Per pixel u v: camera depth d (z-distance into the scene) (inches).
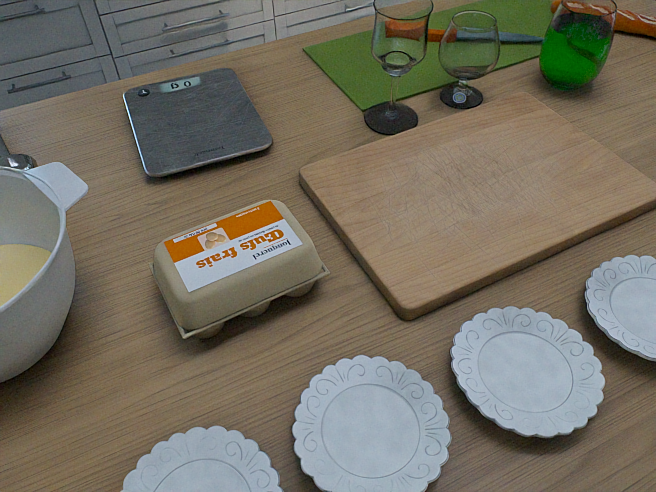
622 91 32.69
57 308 19.36
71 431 19.38
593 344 21.17
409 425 18.50
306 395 19.00
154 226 26.14
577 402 18.72
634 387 19.92
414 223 24.58
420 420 18.53
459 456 18.42
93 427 19.46
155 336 21.96
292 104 32.72
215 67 35.83
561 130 28.86
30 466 18.59
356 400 19.18
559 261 24.00
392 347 21.32
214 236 21.71
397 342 21.47
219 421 19.48
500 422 18.13
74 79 75.99
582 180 26.19
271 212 22.54
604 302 21.51
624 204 25.02
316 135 30.60
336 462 17.70
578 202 25.19
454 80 33.69
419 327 21.91
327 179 26.75
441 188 26.09
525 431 17.91
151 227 26.10
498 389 19.30
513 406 18.82
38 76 73.38
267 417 19.53
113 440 19.12
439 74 34.20
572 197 25.43
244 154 28.78
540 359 20.06
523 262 23.30
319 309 22.63
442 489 17.72
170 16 75.98
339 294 23.12
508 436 18.83
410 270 22.76
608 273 22.36
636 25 36.51
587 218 24.49
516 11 39.61
